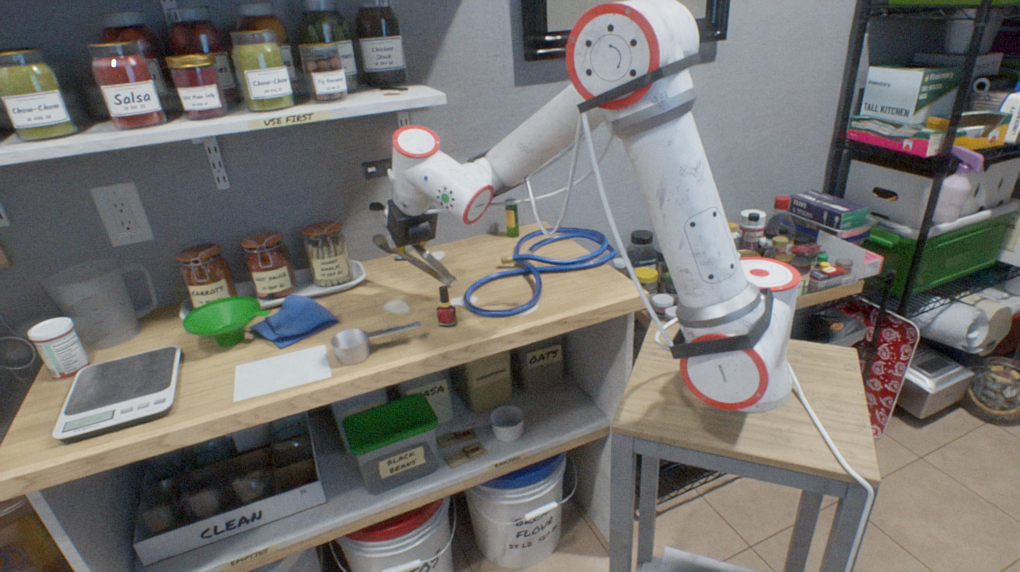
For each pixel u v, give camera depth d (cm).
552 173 158.1
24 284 116.4
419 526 137.2
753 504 179.6
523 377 158.0
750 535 169.7
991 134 171.1
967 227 193.2
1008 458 189.8
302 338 112.8
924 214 174.2
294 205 132.8
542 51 139.6
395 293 128.5
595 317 118.7
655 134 69.3
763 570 159.4
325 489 132.5
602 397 149.8
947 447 195.9
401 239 113.3
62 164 111.3
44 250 115.6
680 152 69.7
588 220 169.4
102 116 108.7
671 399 96.0
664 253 76.8
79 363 105.6
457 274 135.4
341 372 102.4
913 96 176.6
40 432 91.8
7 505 101.2
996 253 209.7
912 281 183.0
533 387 159.4
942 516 171.4
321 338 113.1
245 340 114.0
